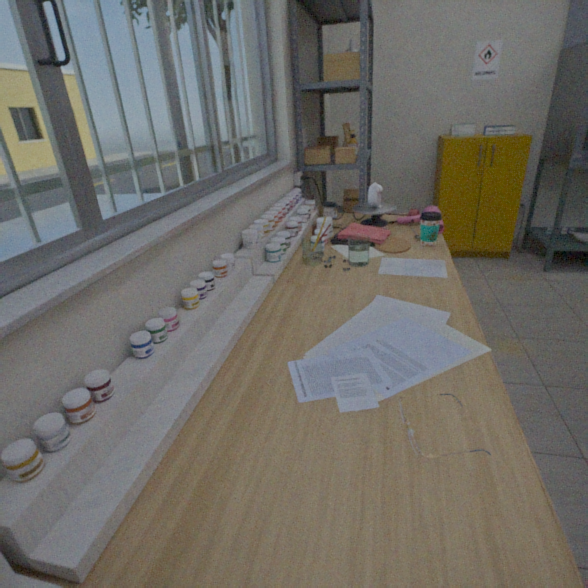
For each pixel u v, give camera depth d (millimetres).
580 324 2359
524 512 546
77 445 584
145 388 742
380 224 1891
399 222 1905
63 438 576
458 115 3302
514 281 2978
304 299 1220
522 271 3140
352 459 651
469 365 864
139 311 856
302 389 825
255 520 562
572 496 1343
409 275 1341
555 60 2987
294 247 1622
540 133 3226
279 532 543
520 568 479
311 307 1168
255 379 867
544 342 2210
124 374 745
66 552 499
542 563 483
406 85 3289
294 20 1965
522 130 3245
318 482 614
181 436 722
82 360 694
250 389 836
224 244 1303
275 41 1887
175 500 599
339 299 1205
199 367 862
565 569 474
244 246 1401
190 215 1040
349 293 1240
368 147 2987
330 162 2310
